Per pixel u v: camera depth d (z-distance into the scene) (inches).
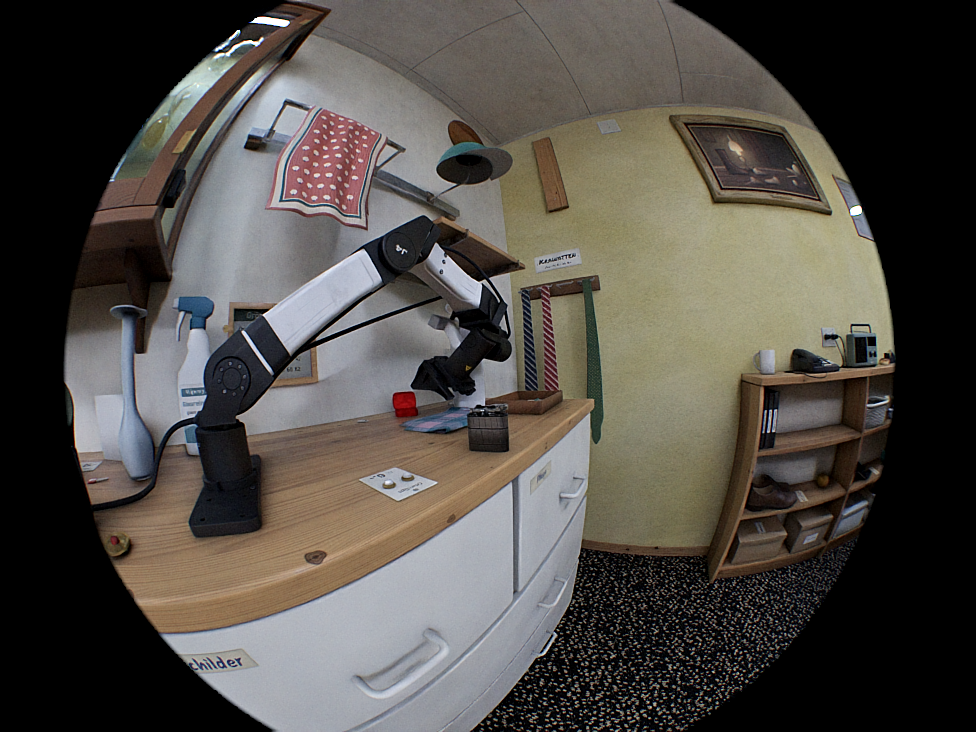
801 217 13.96
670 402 36.52
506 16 12.32
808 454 17.16
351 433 17.87
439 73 26.81
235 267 14.26
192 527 3.12
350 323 24.58
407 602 6.31
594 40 14.74
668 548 34.18
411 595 6.52
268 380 7.86
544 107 36.88
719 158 23.01
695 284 32.54
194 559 2.30
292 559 4.12
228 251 13.41
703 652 8.89
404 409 26.20
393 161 27.73
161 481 4.56
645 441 39.09
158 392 8.59
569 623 25.38
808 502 12.12
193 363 9.19
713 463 31.17
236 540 3.94
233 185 11.97
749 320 26.85
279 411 18.14
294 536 5.09
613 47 15.06
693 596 20.86
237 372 6.58
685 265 33.17
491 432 13.16
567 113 37.82
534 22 13.20
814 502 10.87
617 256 40.27
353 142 15.38
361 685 3.19
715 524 29.16
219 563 2.76
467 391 22.82
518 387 53.28
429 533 7.40
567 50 19.12
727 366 30.09
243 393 6.75
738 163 20.48
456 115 39.42
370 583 5.44
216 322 13.33
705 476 31.89
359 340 25.47
